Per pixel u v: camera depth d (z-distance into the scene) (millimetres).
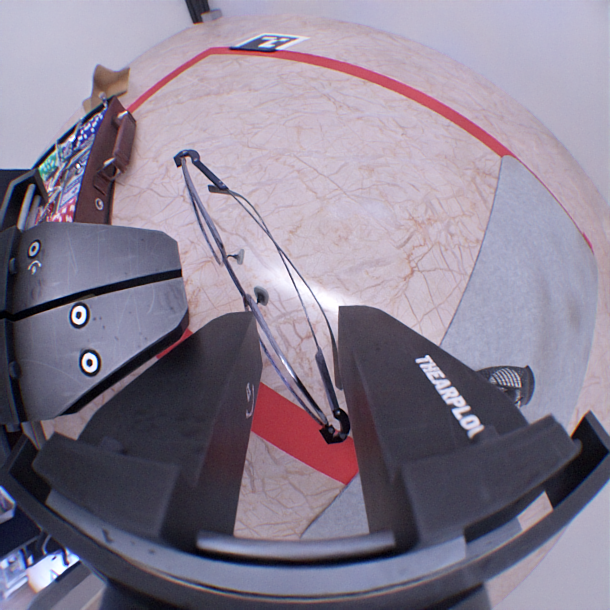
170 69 231
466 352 160
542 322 159
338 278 174
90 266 64
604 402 137
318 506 154
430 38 201
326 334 170
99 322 63
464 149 187
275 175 187
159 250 75
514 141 190
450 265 172
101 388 75
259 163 190
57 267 59
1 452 107
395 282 172
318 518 150
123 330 66
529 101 182
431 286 171
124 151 175
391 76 205
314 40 225
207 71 220
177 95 214
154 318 70
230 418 58
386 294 172
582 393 147
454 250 174
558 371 151
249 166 190
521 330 159
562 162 187
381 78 204
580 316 155
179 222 186
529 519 129
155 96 219
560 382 149
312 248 178
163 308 72
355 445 66
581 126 118
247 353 82
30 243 53
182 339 173
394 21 198
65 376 54
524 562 108
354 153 188
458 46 182
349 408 78
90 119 167
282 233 180
